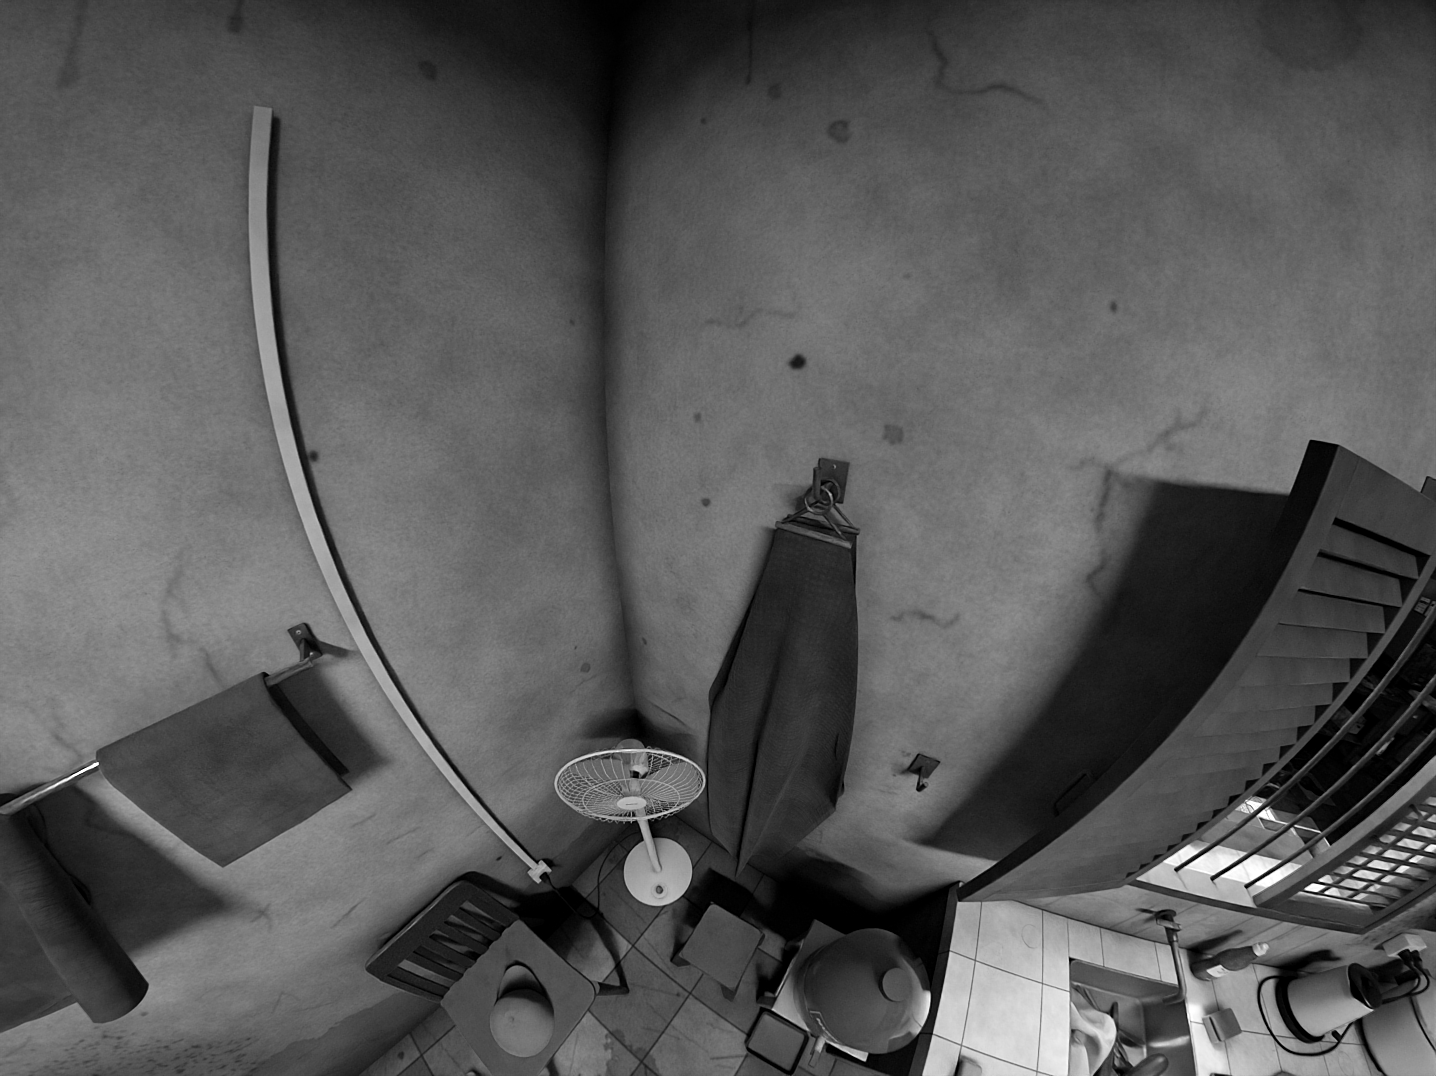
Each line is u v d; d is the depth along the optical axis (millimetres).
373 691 463
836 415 511
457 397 509
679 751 1171
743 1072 498
